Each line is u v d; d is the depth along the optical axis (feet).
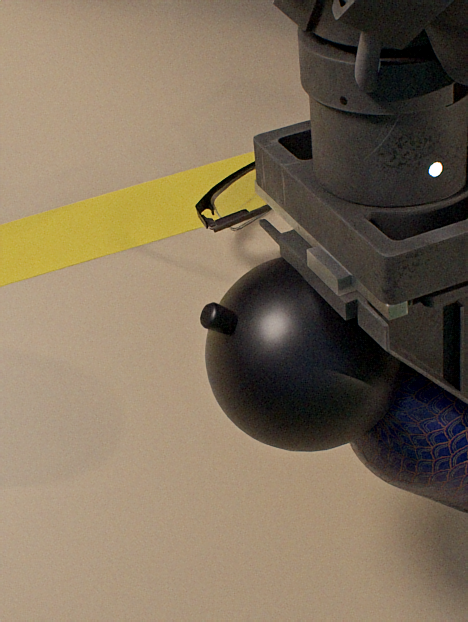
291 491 2.156
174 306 2.248
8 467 2.164
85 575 2.113
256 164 1.773
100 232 2.286
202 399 2.201
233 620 2.093
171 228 2.289
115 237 2.284
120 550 2.125
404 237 1.606
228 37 2.402
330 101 1.550
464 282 1.619
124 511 2.144
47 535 2.131
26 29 2.404
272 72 2.381
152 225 2.291
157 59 2.387
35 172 2.320
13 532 2.132
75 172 2.320
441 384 1.659
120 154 2.331
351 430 1.717
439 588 2.110
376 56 1.442
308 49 1.548
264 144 1.747
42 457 2.169
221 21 2.412
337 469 2.167
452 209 1.607
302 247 1.710
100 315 2.243
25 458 2.169
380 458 1.814
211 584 2.110
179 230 2.289
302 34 1.581
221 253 2.277
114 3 2.421
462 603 2.103
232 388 1.702
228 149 2.335
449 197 1.605
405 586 2.111
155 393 2.203
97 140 2.339
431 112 1.540
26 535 2.131
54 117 2.351
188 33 2.404
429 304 1.605
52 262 2.269
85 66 2.382
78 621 2.091
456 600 2.105
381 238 1.545
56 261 2.270
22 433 2.181
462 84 1.472
